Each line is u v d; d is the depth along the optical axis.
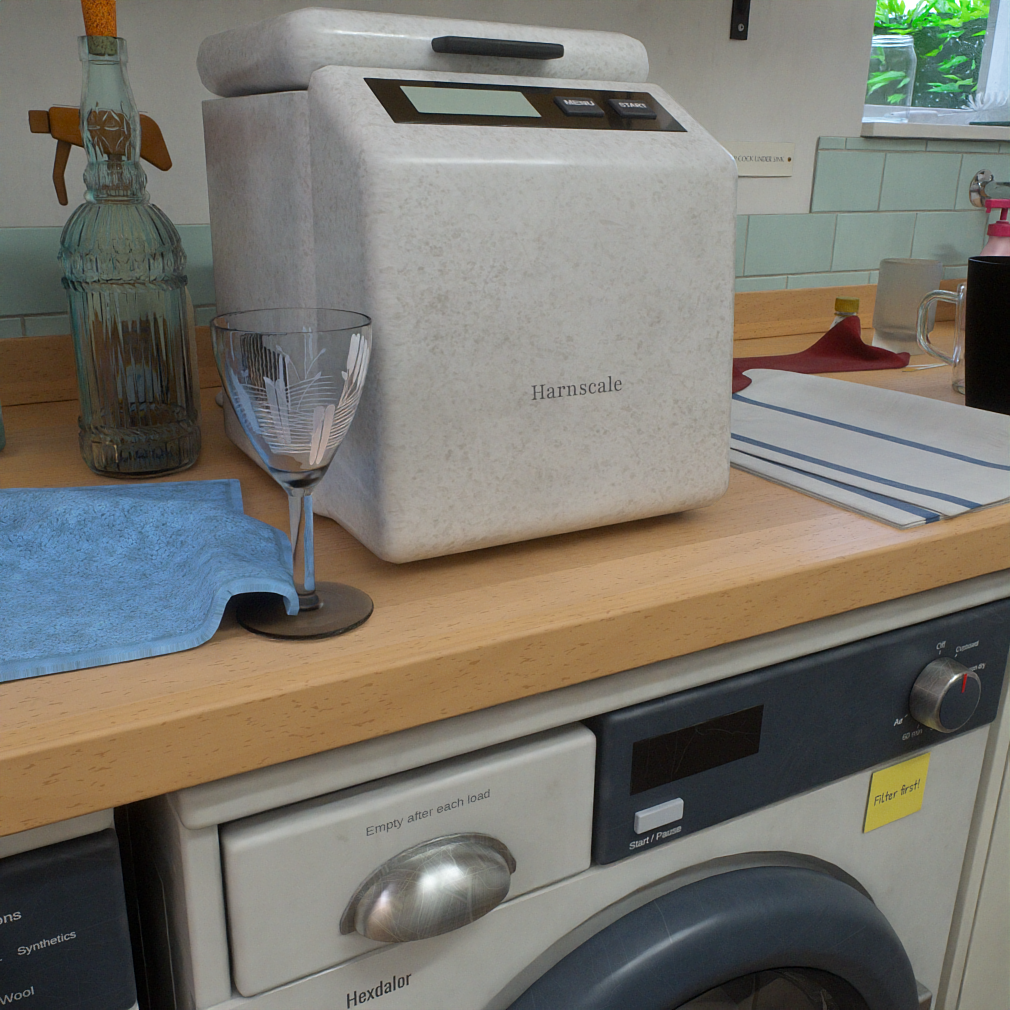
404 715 0.498
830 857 0.744
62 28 0.880
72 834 0.472
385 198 0.516
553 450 0.594
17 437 0.839
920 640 0.712
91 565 0.568
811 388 0.997
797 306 1.368
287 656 0.491
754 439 0.860
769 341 1.333
